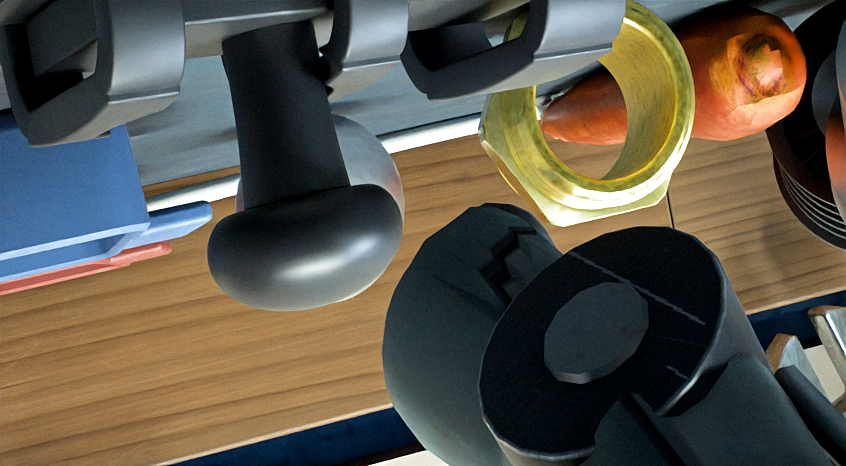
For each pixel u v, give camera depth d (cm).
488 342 8.8
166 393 46.5
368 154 34.0
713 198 50.5
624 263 8.6
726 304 7.9
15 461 45.5
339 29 14.3
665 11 31.4
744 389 7.7
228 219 14.5
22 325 45.7
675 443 7.4
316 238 14.0
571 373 8.1
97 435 46.1
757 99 31.9
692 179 50.4
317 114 14.8
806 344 51.9
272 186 14.6
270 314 47.3
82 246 32.9
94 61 14.3
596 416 7.8
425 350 9.4
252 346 47.1
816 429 8.0
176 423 46.6
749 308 50.6
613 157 49.8
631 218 49.9
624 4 16.3
